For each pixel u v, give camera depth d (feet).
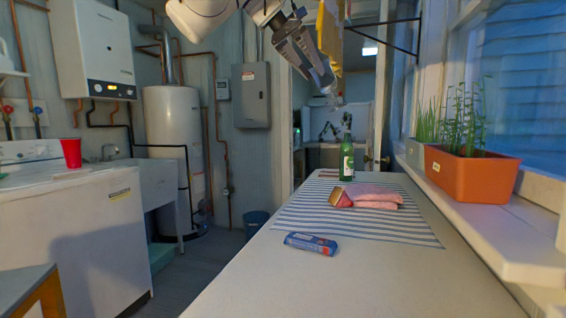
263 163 8.227
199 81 8.437
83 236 3.939
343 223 2.165
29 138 5.181
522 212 1.312
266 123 7.562
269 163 8.161
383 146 6.953
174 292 5.642
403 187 3.292
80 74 5.380
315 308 1.193
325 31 1.100
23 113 5.024
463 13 2.574
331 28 1.149
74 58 5.355
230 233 8.591
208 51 8.006
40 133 5.180
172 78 7.558
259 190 8.443
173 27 8.390
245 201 8.684
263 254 1.686
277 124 7.851
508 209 1.359
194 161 7.659
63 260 3.682
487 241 1.011
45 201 3.443
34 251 3.345
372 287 1.335
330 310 1.178
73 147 4.444
